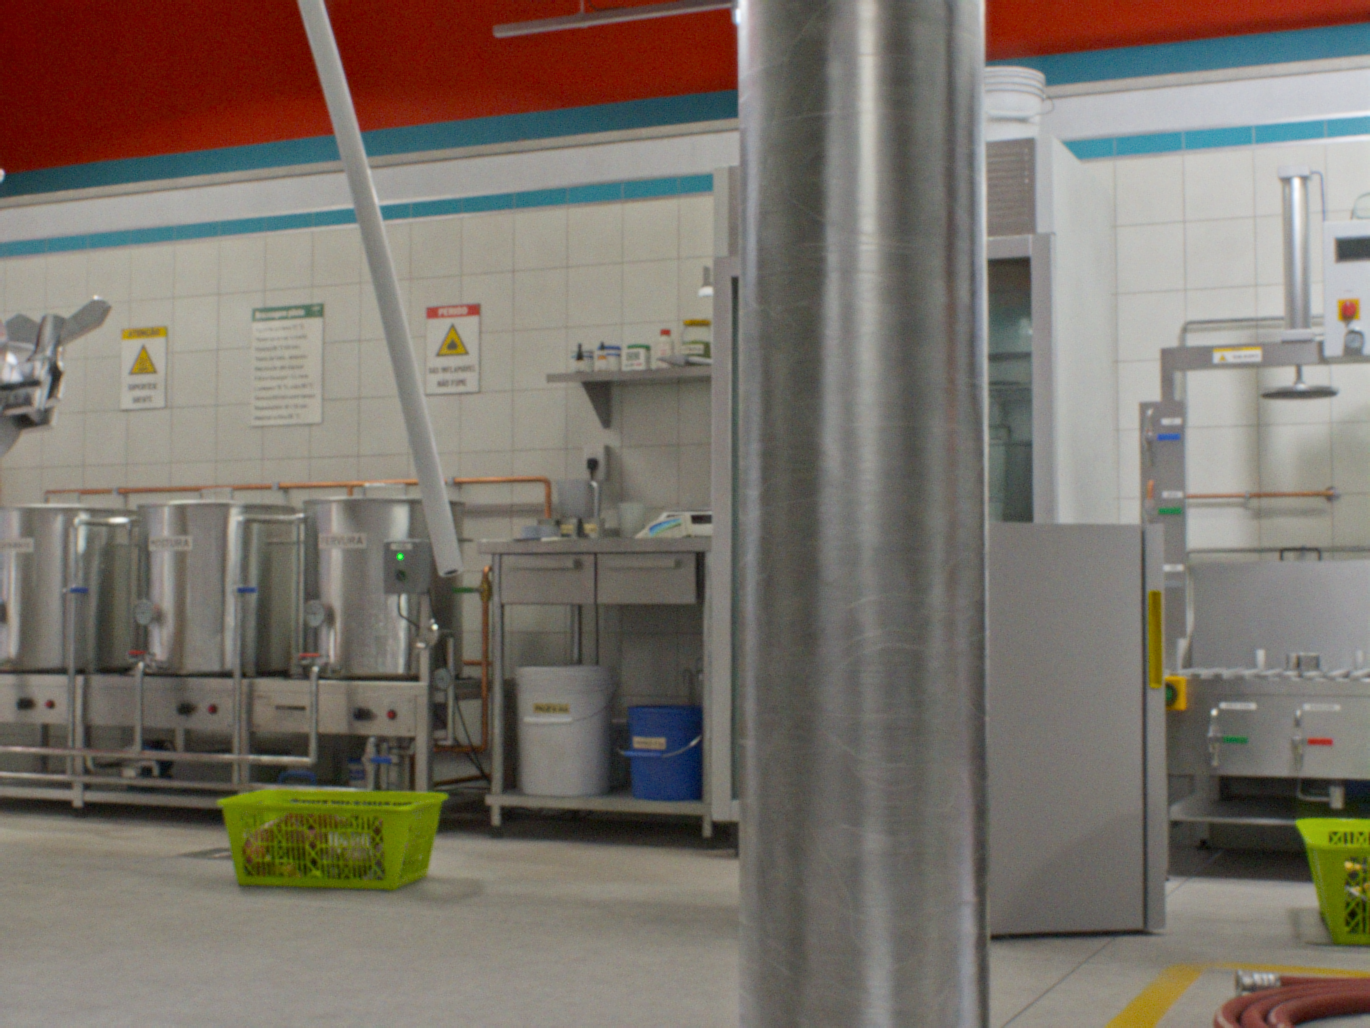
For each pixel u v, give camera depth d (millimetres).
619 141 6374
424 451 758
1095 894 4011
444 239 6624
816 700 443
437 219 6636
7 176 11238
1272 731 4750
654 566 5531
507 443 6490
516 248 6512
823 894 440
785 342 452
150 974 3578
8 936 3975
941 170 451
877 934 437
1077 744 4020
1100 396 5515
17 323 799
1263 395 4958
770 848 449
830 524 444
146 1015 3215
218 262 6993
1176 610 5037
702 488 6204
